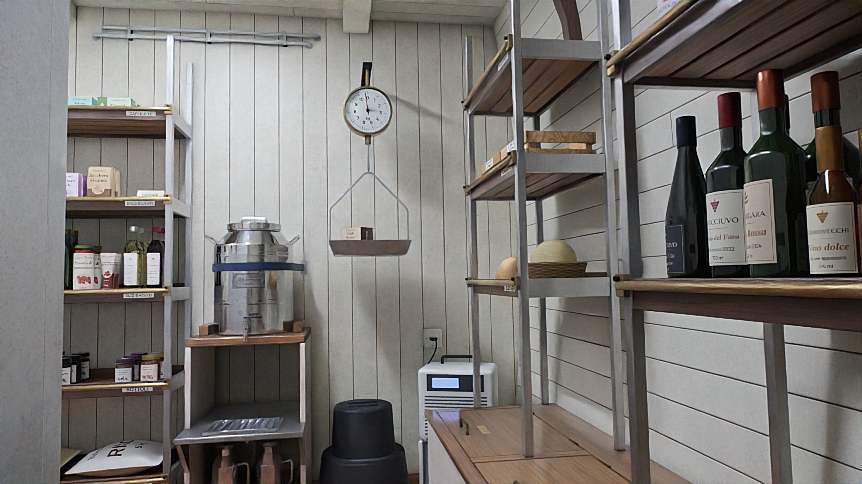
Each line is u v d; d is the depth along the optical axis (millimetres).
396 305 2697
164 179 2580
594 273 1784
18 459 1077
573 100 2116
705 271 923
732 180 829
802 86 1091
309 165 2680
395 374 2675
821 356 1047
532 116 2303
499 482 1403
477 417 2057
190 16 2644
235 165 2630
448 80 2807
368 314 2675
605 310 1908
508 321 2772
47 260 1192
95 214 2483
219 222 2603
